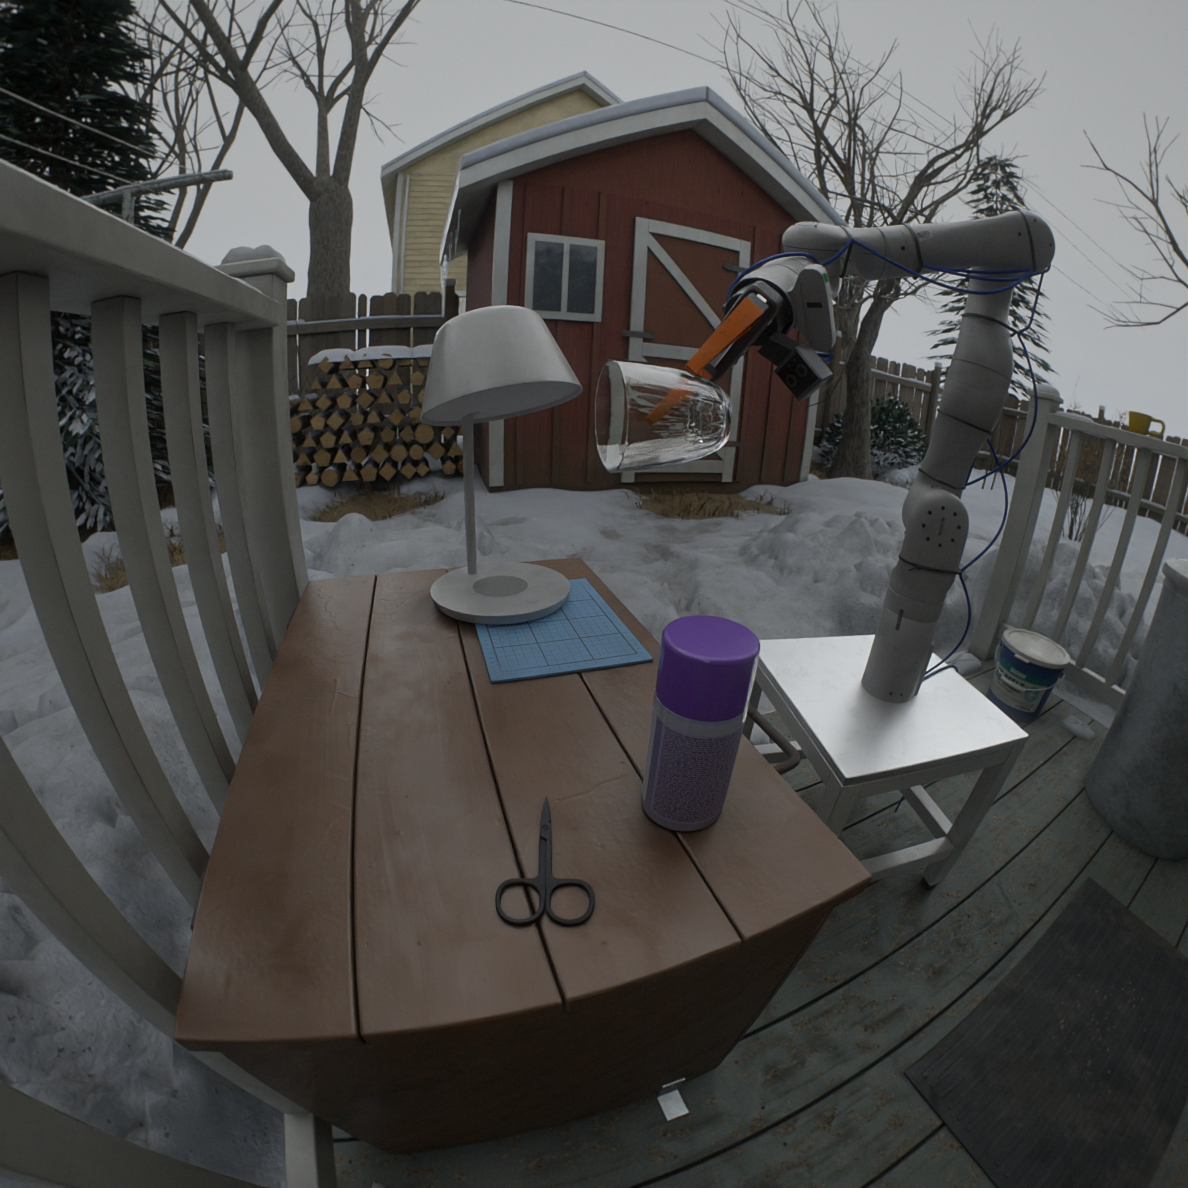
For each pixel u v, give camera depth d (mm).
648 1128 422
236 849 273
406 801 345
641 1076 383
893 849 862
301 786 342
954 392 559
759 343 471
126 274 200
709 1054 422
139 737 267
